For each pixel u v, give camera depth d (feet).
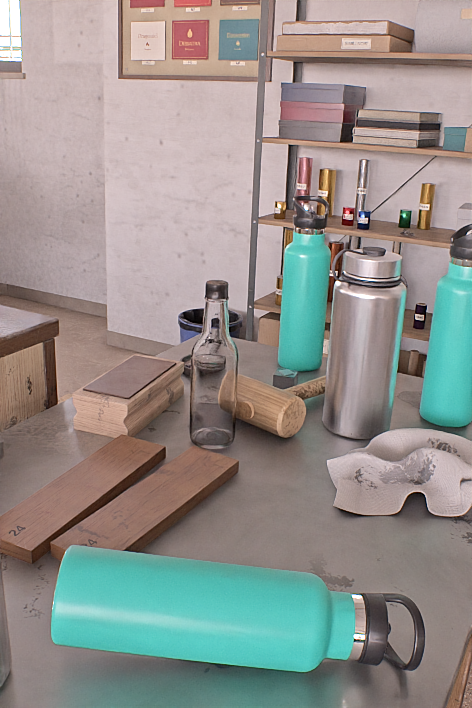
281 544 2.255
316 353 3.702
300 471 2.710
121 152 11.526
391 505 2.486
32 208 14.576
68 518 2.253
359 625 1.681
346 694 1.676
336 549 2.239
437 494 2.552
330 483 2.632
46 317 3.358
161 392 3.178
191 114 10.706
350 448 2.908
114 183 11.769
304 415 2.996
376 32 7.967
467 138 7.921
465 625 1.918
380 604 1.715
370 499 2.521
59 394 10.624
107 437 2.917
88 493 2.401
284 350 3.717
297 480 2.645
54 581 2.034
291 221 9.254
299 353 3.676
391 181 9.517
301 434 3.015
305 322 3.617
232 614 1.627
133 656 1.769
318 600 1.667
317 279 3.550
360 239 9.479
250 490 2.564
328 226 8.995
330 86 8.510
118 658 1.760
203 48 10.239
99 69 12.824
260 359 3.872
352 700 1.659
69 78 13.206
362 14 9.073
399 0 8.802
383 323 2.805
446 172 9.132
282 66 9.799
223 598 1.641
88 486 2.444
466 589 2.067
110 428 2.904
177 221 11.373
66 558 1.667
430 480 2.606
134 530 2.206
